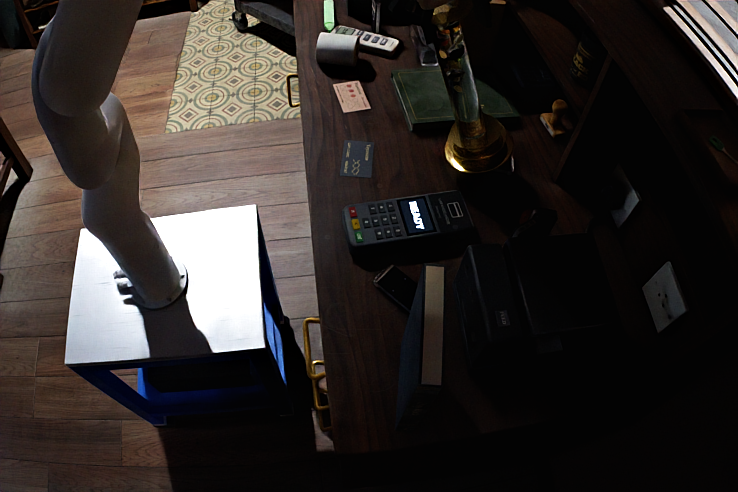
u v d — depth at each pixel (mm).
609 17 637
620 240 792
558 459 1199
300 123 2034
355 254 761
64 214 1774
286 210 1798
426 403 496
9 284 1597
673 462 705
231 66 2245
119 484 1261
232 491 1282
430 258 771
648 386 652
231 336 888
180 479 1289
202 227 1012
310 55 1035
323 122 922
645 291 711
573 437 1116
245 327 899
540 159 891
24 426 1319
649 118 723
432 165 872
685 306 611
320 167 862
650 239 701
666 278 652
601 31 612
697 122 511
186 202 1810
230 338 886
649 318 716
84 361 844
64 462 1275
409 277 753
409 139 904
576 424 857
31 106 2140
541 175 870
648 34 625
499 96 949
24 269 1635
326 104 949
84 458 1291
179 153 1941
